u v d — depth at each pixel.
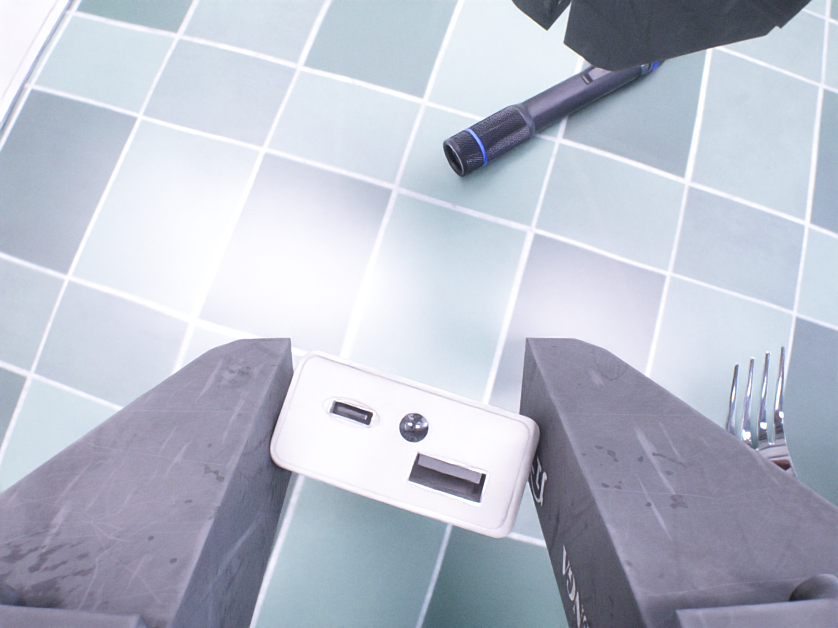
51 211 0.218
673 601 0.057
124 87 0.230
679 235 0.225
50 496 0.071
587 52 0.136
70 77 0.230
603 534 0.069
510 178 0.227
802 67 0.243
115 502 0.070
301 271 0.217
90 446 0.081
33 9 0.234
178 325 0.211
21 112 0.226
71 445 0.081
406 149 0.228
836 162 0.234
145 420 0.088
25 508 0.068
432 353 0.212
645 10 0.101
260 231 0.219
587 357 0.109
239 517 0.079
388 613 0.194
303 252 0.218
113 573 0.059
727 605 0.056
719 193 0.229
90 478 0.074
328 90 0.232
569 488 0.084
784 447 0.206
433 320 0.215
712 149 0.233
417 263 0.219
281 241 0.219
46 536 0.064
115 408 0.204
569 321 0.216
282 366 0.108
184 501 0.071
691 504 0.071
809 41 0.246
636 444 0.083
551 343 0.115
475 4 0.242
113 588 0.058
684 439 0.085
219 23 0.237
